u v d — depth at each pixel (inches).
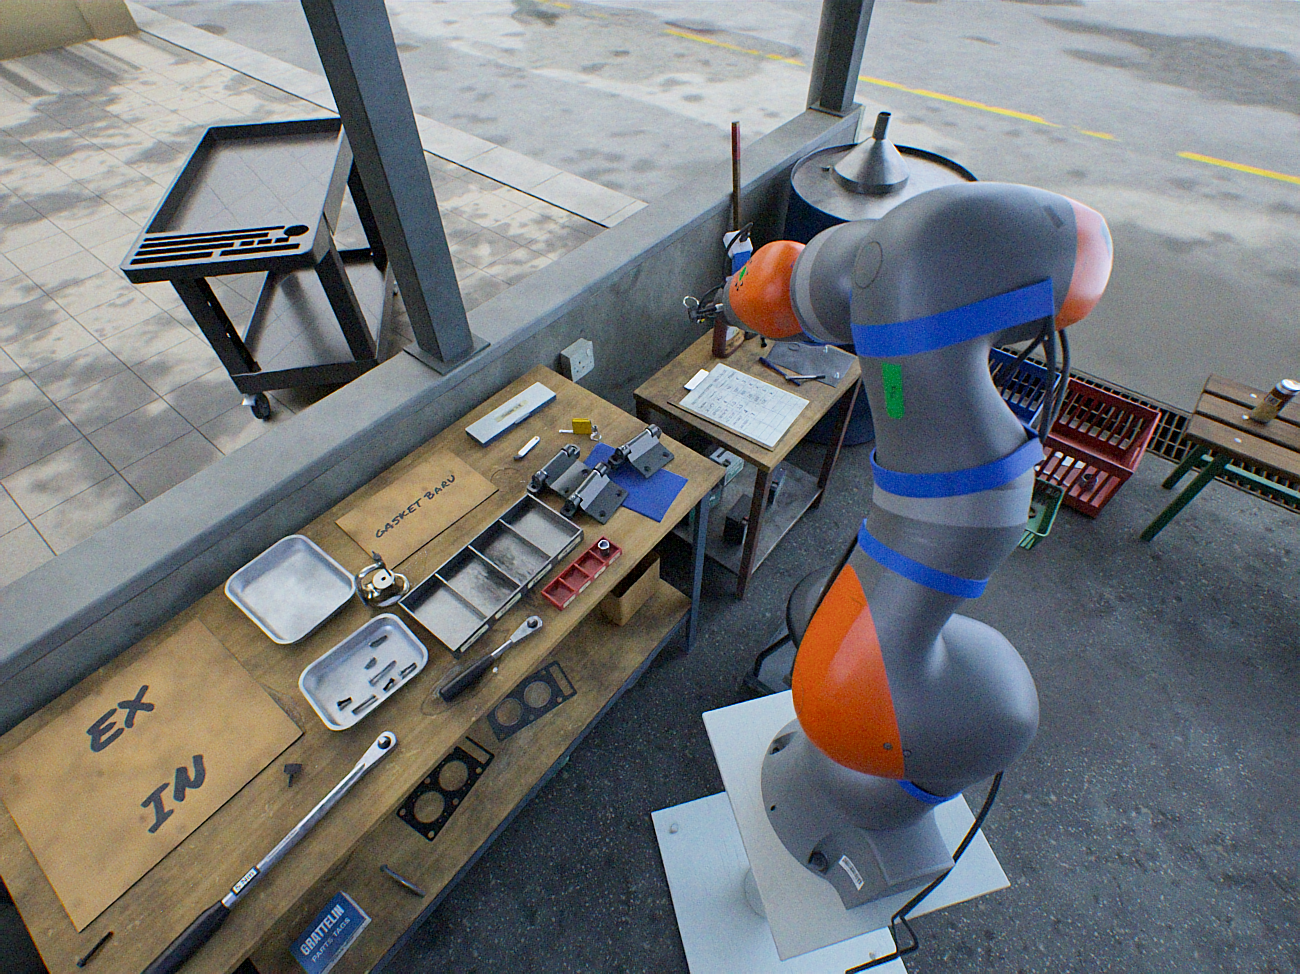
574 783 68.28
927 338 20.51
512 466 54.69
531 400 58.82
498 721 62.10
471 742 60.88
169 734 40.32
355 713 41.08
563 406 59.40
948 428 21.46
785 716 40.60
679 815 65.75
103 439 101.81
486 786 58.39
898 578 23.44
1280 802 66.59
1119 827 65.19
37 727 40.86
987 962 58.27
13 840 36.76
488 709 41.48
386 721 40.85
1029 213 19.90
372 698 41.30
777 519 84.59
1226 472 87.11
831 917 33.83
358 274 119.12
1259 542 87.23
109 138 175.10
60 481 96.26
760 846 35.96
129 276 76.91
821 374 71.26
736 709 40.92
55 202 152.06
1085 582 83.47
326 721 39.78
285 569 48.11
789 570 85.02
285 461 49.90
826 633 25.36
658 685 75.09
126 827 36.97
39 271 133.06
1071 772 68.58
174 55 217.90
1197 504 91.47
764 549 81.57
